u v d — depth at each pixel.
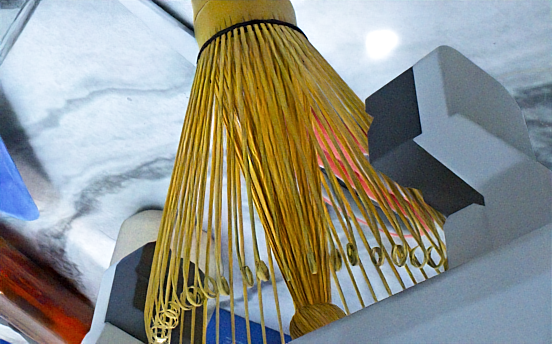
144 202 0.544
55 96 0.492
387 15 0.309
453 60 0.122
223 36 0.167
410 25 0.307
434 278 0.086
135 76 0.430
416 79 0.122
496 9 0.282
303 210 0.147
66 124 0.513
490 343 0.075
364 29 0.321
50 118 0.518
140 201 0.546
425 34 0.307
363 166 0.129
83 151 0.531
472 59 0.305
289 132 0.155
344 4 0.316
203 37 0.175
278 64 0.153
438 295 0.084
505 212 0.092
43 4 0.421
